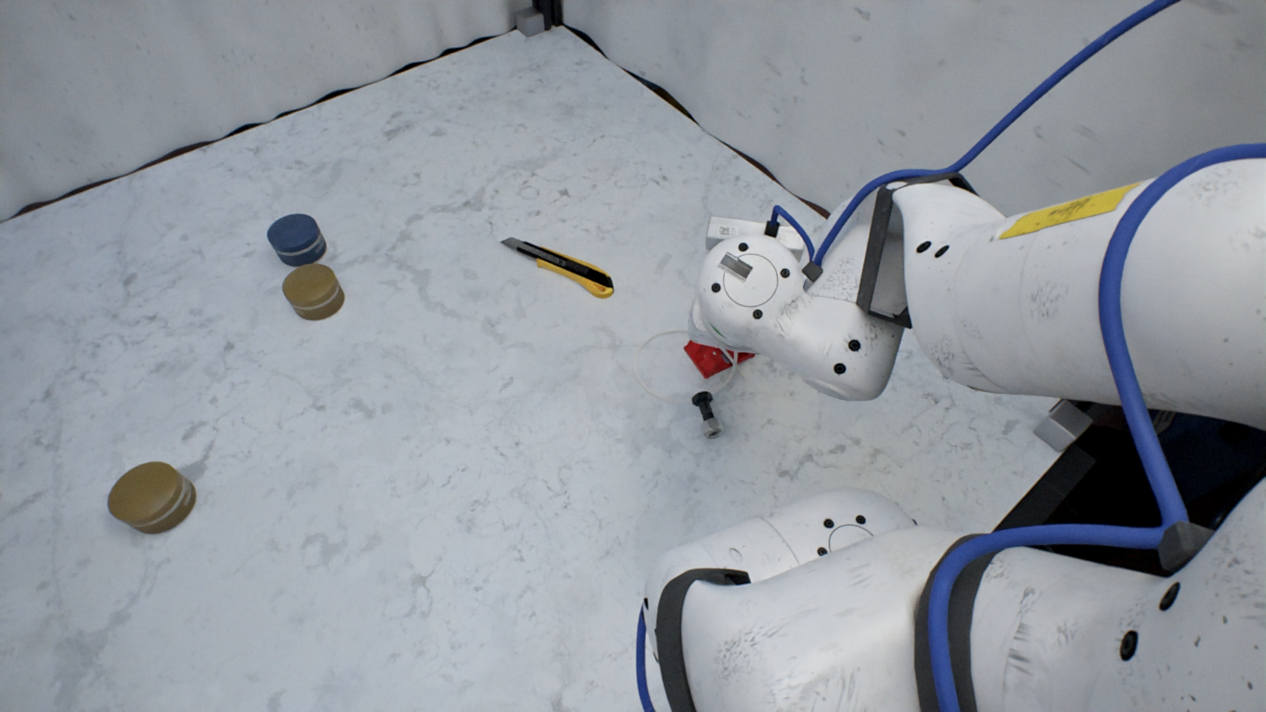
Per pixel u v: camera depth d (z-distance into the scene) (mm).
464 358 811
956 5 680
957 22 689
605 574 663
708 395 764
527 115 1102
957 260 301
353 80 1123
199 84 977
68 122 903
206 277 874
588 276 886
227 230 926
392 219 948
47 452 722
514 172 1016
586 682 605
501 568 663
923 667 239
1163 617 160
